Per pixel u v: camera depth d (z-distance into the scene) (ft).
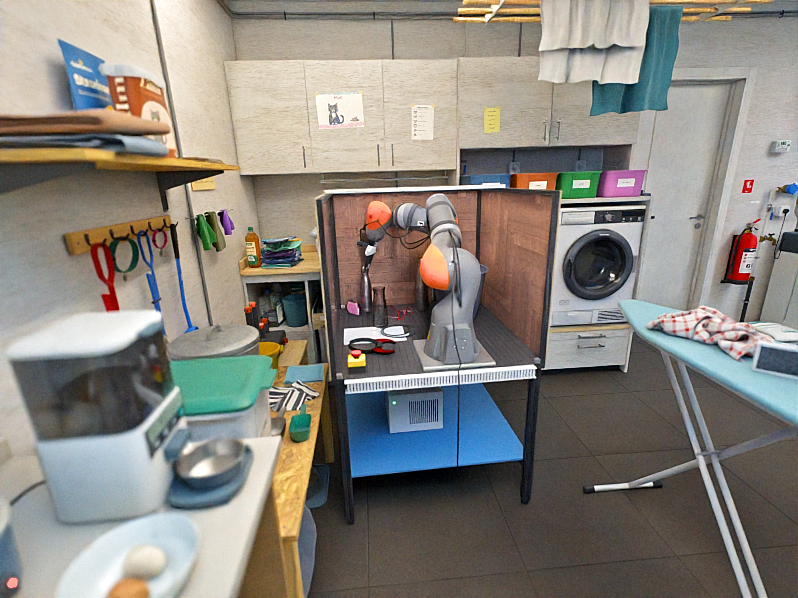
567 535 5.602
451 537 5.618
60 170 2.800
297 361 7.823
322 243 4.616
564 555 5.312
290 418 5.244
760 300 12.241
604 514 5.928
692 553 5.299
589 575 5.042
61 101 3.743
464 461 5.975
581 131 9.099
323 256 4.660
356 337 6.471
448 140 9.035
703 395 8.970
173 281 5.672
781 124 10.732
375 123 8.803
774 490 6.295
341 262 7.740
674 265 12.032
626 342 9.864
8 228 3.118
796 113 10.681
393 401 6.513
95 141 2.794
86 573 1.942
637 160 11.022
